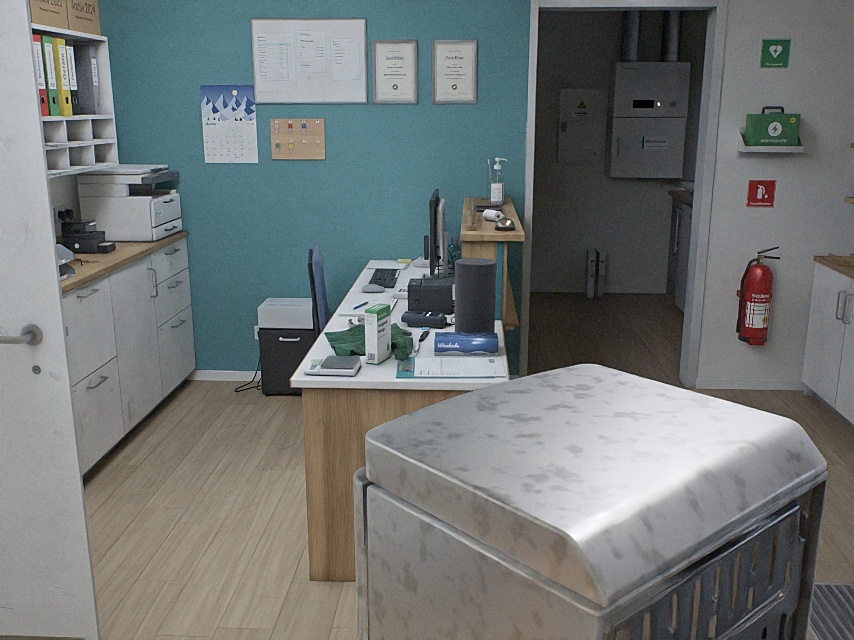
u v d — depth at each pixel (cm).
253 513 336.8
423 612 154.6
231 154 465.1
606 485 141.5
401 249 474.2
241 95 456.8
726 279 469.1
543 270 730.9
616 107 662.3
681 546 134.6
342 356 281.9
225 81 455.8
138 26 450.9
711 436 162.4
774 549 161.0
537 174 710.5
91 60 391.9
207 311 489.3
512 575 134.1
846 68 438.0
